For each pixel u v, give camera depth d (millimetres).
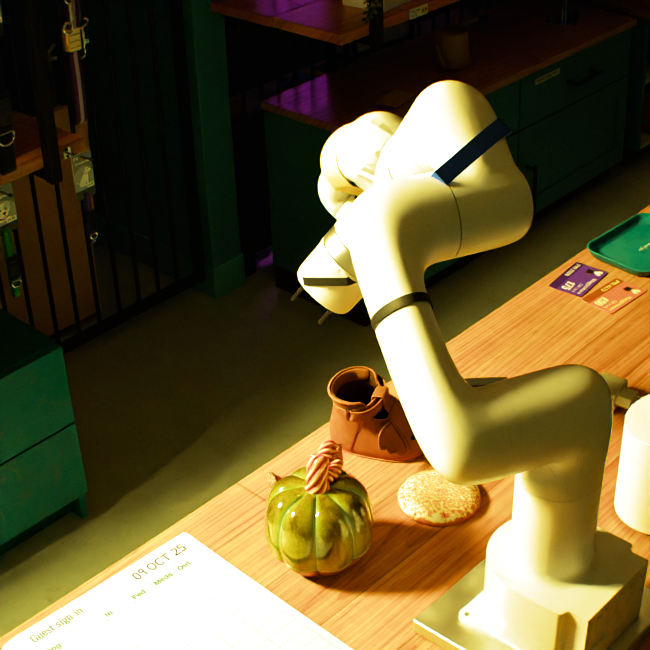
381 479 1422
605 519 1347
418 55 3610
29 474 2610
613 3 4017
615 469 1420
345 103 3310
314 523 1240
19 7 3710
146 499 2865
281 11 2989
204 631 1209
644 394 1541
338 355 3346
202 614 1229
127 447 3033
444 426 1018
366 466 1442
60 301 3409
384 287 1053
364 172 1250
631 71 4090
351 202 1333
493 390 1042
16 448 2557
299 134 3309
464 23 3804
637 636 1175
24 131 2420
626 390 1513
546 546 1116
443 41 3462
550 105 3686
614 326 1676
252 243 3678
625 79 3981
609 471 1417
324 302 1391
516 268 3707
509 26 3820
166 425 3105
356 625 1229
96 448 3033
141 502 2856
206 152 3378
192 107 3322
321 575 1277
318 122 3223
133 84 3463
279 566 1305
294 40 3541
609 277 1787
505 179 1104
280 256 3584
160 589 1261
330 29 2861
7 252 2293
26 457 2587
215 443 3038
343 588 1274
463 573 1286
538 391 1041
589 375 1060
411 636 1213
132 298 3632
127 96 3507
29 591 2610
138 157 3594
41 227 3099
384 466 1441
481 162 1103
